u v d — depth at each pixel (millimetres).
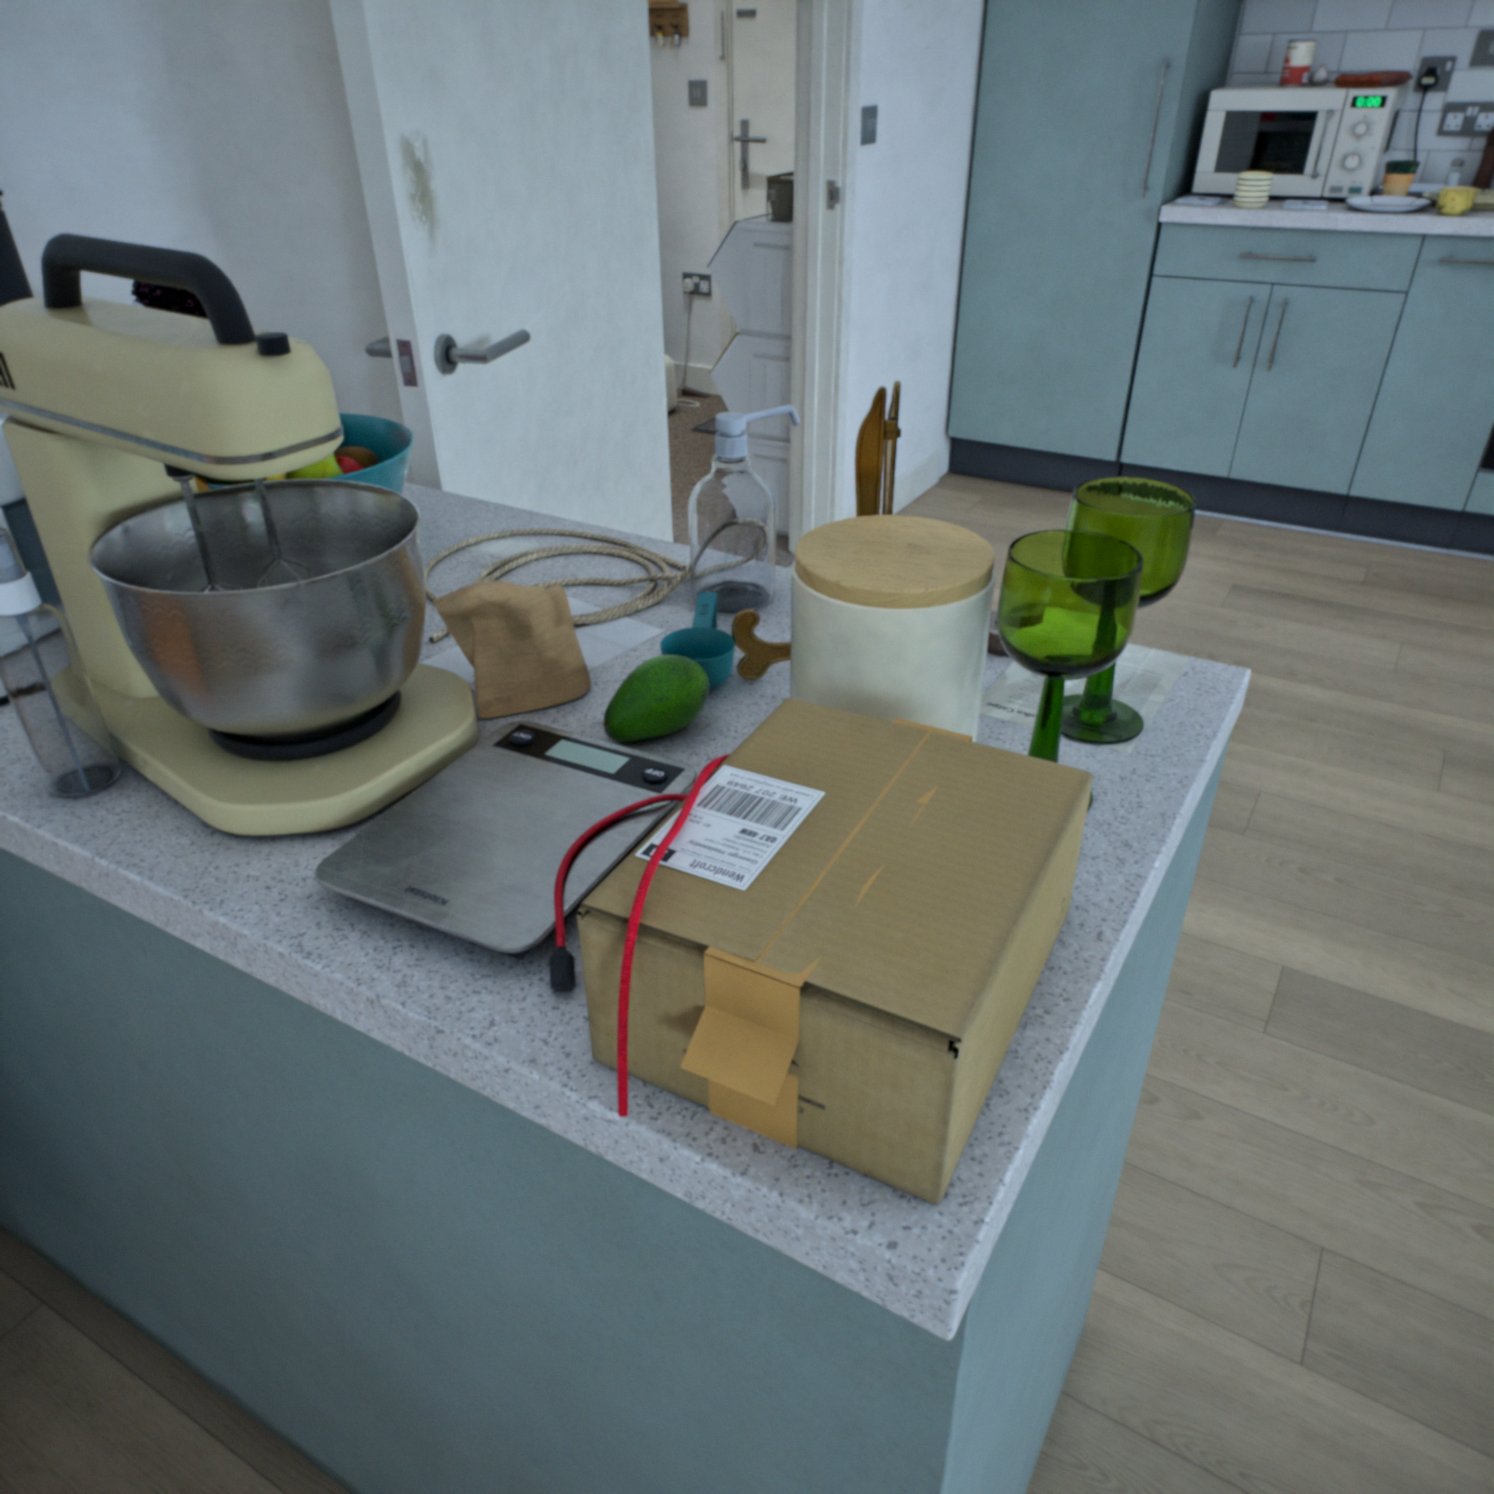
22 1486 1297
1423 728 2621
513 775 792
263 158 1584
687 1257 658
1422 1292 1468
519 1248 769
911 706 749
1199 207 3303
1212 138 3381
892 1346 590
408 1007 636
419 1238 850
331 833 776
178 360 674
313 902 714
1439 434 3288
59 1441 1335
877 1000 490
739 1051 519
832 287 3086
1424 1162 1631
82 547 827
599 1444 851
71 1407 1367
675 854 577
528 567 1161
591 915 547
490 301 1655
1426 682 2802
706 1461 769
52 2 1324
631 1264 697
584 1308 759
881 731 677
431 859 712
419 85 1422
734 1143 555
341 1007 672
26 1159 1335
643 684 845
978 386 3902
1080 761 841
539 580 1133
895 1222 518
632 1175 648
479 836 732
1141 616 3137
